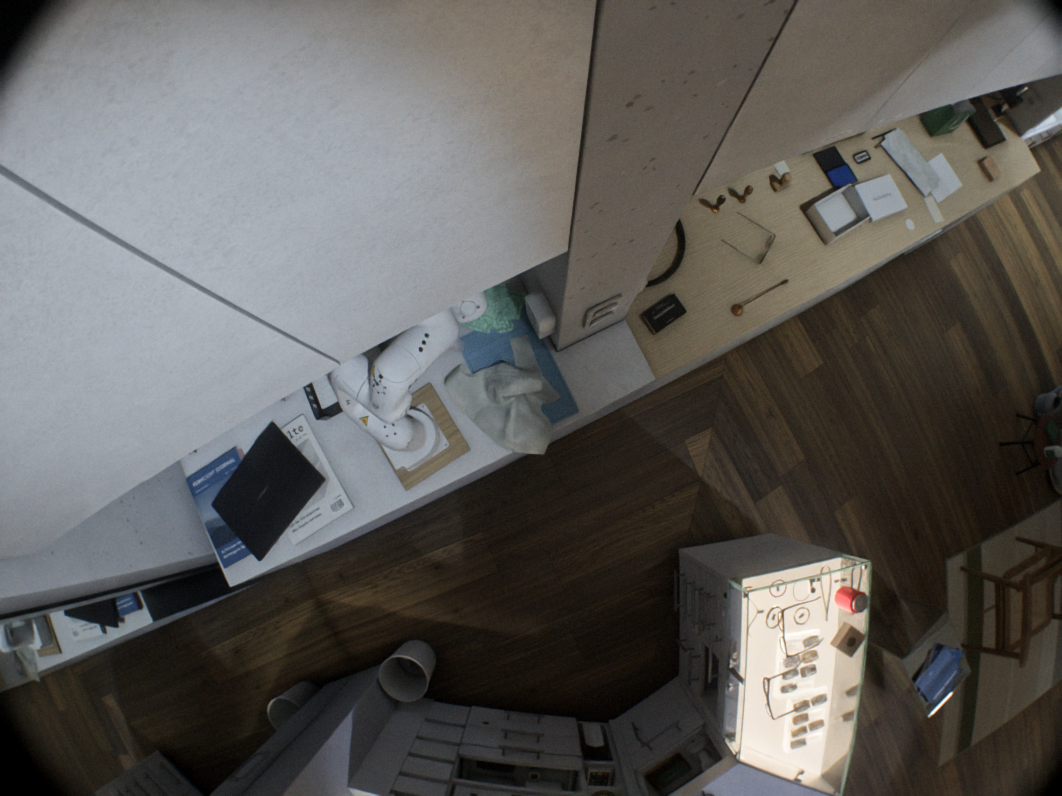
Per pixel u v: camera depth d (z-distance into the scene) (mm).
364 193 421
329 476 1481
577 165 556
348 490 1499
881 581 2415
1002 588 2065
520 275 1541
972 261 2623
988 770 2238
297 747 1486
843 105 678
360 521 1490
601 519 2449
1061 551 1984
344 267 522
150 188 270
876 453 2490
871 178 1681
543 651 2377
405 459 1424
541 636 2385
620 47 381
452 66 326
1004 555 2417
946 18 473
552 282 1090
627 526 2446
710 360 2404
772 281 1628
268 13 209
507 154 473
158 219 300
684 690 2136
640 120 515
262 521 1442
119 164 234
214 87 234
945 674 1887
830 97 632
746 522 2450
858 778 2275
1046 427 2203
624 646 2382
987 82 791
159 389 517
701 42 411
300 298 531
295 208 388
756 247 1640
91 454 543
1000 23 512
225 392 635
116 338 382
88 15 136
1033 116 1591
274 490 1453
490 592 2407
